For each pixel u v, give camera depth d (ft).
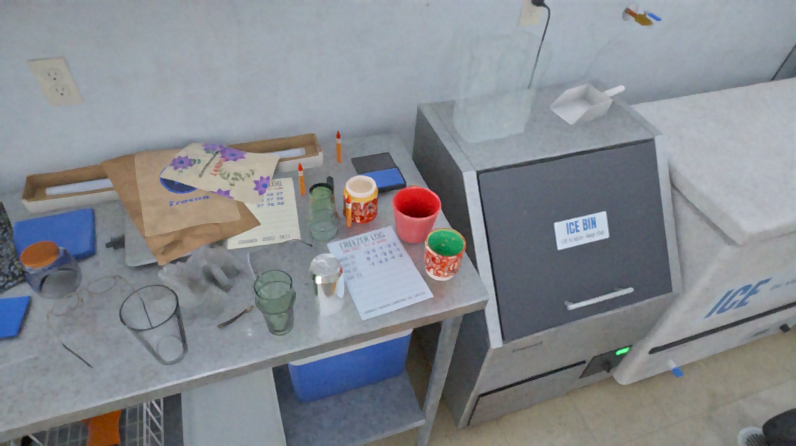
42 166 4.125
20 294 3.250
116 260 3.489
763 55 6.263
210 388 5.036
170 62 3.885
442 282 3.529
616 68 5.557
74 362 2.947
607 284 4.434
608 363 5.434
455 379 5.175
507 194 4.097
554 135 4.426
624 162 4.415
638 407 6.094
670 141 4.933
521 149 4.251
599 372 5.710
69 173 3.918
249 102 4.345
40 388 2.827
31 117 3.826
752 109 5.456
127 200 3.773
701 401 6.202
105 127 4.072
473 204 4.029
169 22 3.684
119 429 4.719
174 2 3.602
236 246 3.632
